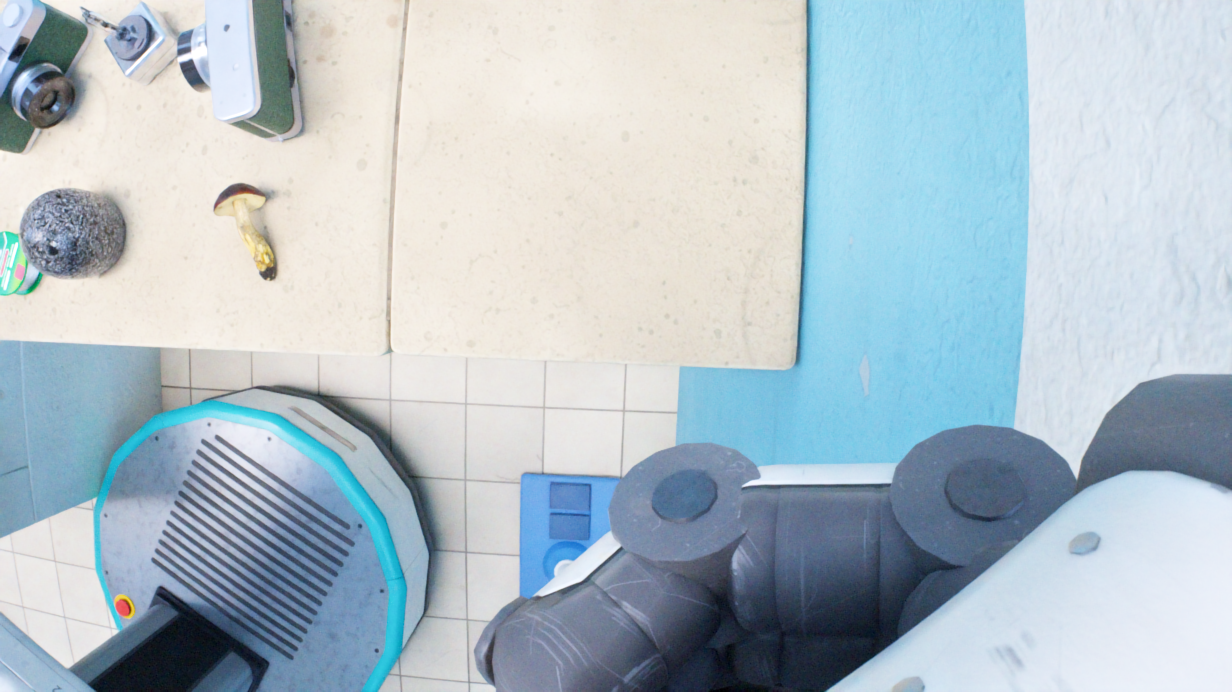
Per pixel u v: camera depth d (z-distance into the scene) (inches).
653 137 17.10
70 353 39.92
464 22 16.77
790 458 18.61
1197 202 4.78
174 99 16.86
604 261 17.39
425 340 17.55
